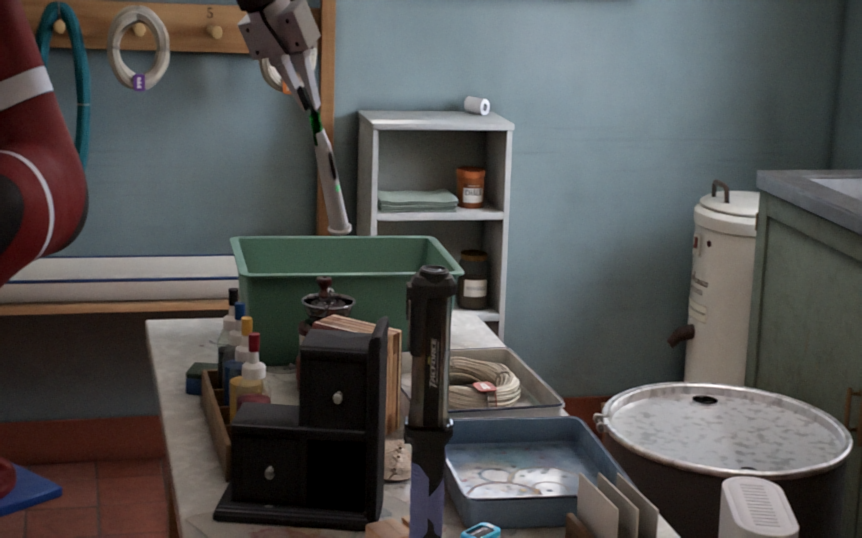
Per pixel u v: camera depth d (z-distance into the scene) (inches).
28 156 78.37
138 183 179.48
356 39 182.79
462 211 181.24
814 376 158.89
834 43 199.30
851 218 149.51
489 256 188.06
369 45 183.34
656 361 201.85
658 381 202.52
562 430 93.01
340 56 182.69
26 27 82.09
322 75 179.60
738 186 199.85
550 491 85.53
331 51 179.31
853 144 196.74
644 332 200.55
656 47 193.00
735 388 117.67
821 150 201.92
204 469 86.83
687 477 101.94
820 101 200.45
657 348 201.51
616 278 197.95
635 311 199.60
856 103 195.93
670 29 193.00
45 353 180.66
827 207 154.11
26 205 75.85
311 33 84.85
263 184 183.35
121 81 170.26
